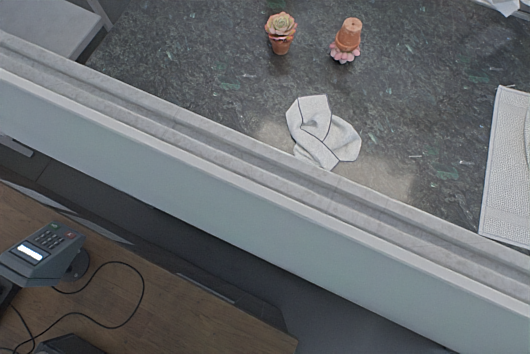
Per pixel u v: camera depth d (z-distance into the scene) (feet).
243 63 3.106
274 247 1.076
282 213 0.471
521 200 2.685
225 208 0.710
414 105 2.960
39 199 3.424
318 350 4.968
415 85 3.021
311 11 3.279
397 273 0.502
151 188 1.107
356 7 3.289
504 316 0.440
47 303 2.340
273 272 5.308
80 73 0.500
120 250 2.446
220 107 2.971
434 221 0.429
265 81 3.047
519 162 2.781
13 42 0.518
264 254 1.799
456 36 3.176
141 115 0.495
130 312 2.318
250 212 0.600
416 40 3.167
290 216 0.465
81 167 2.043
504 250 0.418
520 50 3.123
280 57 3.123
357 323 5.074
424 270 0.411
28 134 1.399
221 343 2.255
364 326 5.061
